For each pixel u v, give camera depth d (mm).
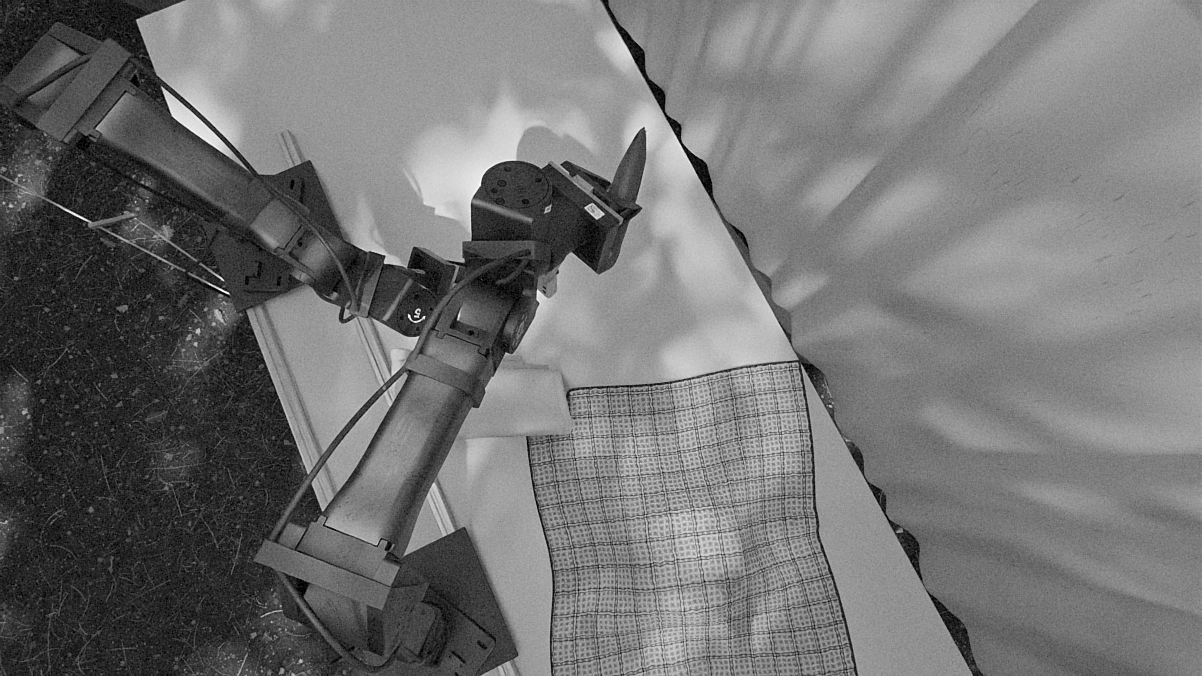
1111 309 401
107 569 1526
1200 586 427
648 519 802
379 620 415
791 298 870
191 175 545
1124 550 475
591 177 644
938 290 550
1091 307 414
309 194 922
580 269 928
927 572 826
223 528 1551
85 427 1596
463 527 829
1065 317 438
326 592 444
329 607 442
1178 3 293
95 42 489
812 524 841
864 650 824
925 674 819
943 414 618
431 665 702
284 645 1497
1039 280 447
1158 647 486
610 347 905
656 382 895
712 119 855
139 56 1811
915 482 735
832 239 683
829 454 875
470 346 488
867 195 595
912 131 506
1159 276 361
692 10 746
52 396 1613
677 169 961
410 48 1001
